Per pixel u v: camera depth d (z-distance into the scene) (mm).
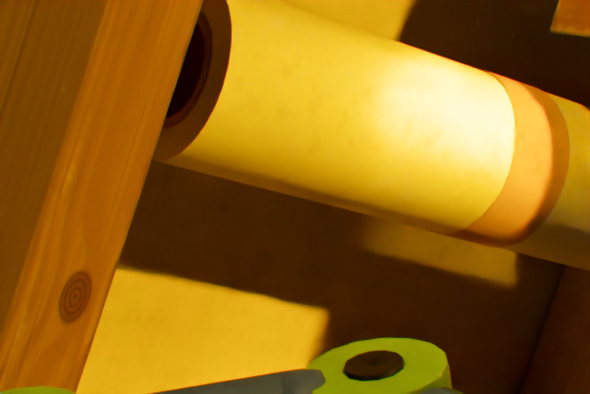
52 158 301
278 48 537
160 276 673
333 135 553
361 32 578
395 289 745
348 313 734
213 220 680
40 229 300
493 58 740
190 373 694
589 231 637
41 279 302
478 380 790
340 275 725
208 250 682
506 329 791
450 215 604
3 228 312
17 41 325
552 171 613
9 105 322
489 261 773
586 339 773
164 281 674
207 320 692
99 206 304
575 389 772
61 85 304
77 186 301
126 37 298
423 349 155
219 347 699
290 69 538
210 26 537
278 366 720
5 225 312
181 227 672
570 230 633
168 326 682
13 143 316
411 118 570
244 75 527
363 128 558
